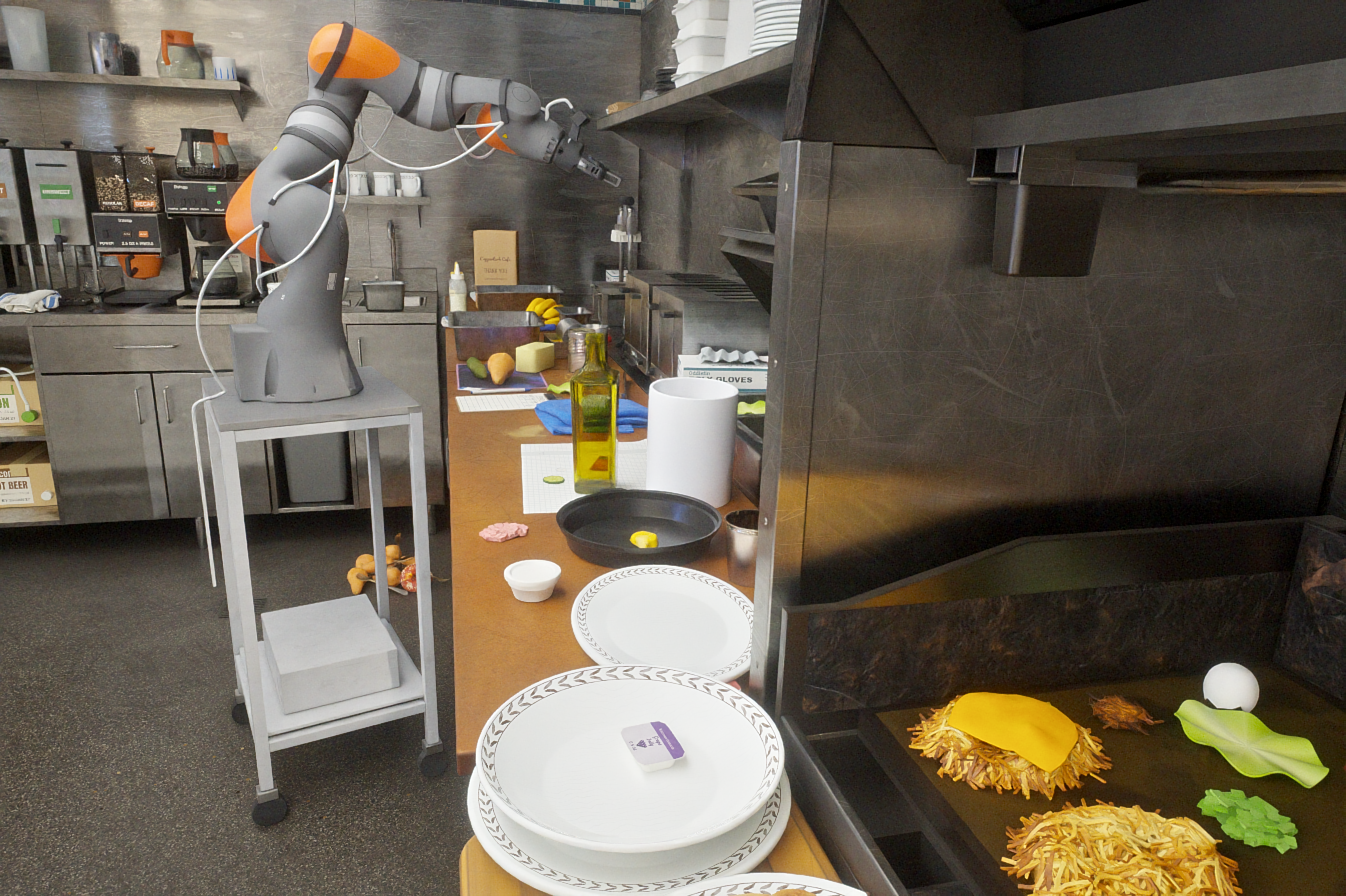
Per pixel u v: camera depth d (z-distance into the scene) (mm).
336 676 2014
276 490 3361
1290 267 829
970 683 811
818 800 695
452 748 2239
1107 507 856
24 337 3589
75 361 3064
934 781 695
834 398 756
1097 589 817
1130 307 800
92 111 3476
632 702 797
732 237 1622
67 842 1889
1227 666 806
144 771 2120
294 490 3427
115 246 3184
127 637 2732
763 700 810
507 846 641
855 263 727
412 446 1899
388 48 1999
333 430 1809
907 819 691
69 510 3190
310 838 1920
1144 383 826
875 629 770
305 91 3629
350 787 2085
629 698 799
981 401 791
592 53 3845
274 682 2104
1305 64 479
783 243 714
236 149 3628
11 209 3147
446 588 3124
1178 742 755
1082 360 804
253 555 3352
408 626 2849
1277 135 502
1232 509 893
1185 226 791
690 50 2173
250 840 1909
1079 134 591
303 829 1946
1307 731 774
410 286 3891
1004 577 789
